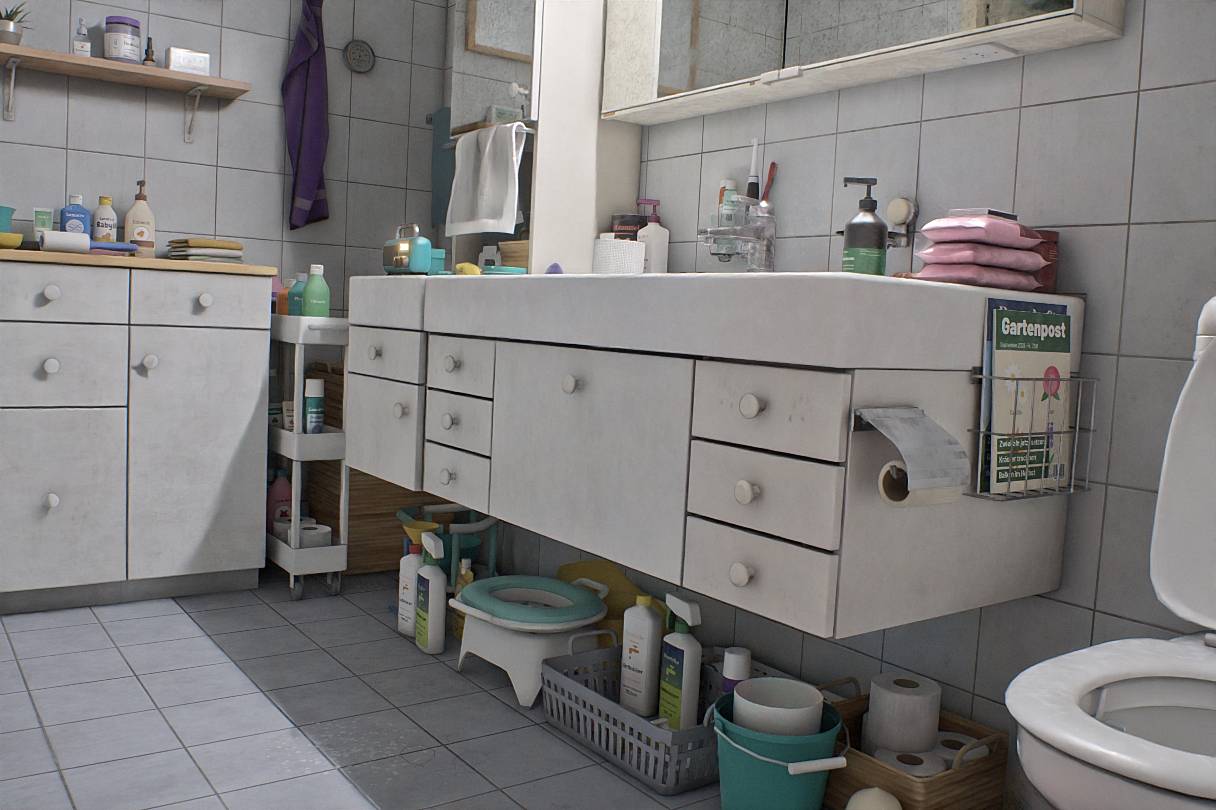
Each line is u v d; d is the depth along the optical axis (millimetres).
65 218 2638
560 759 1797
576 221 2403
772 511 1372
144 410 2497
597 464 1695
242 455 2651
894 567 1365
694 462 1499
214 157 2936
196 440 2578
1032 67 1659
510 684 2153
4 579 2346
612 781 1721
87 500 2439
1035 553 1572
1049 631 1644
